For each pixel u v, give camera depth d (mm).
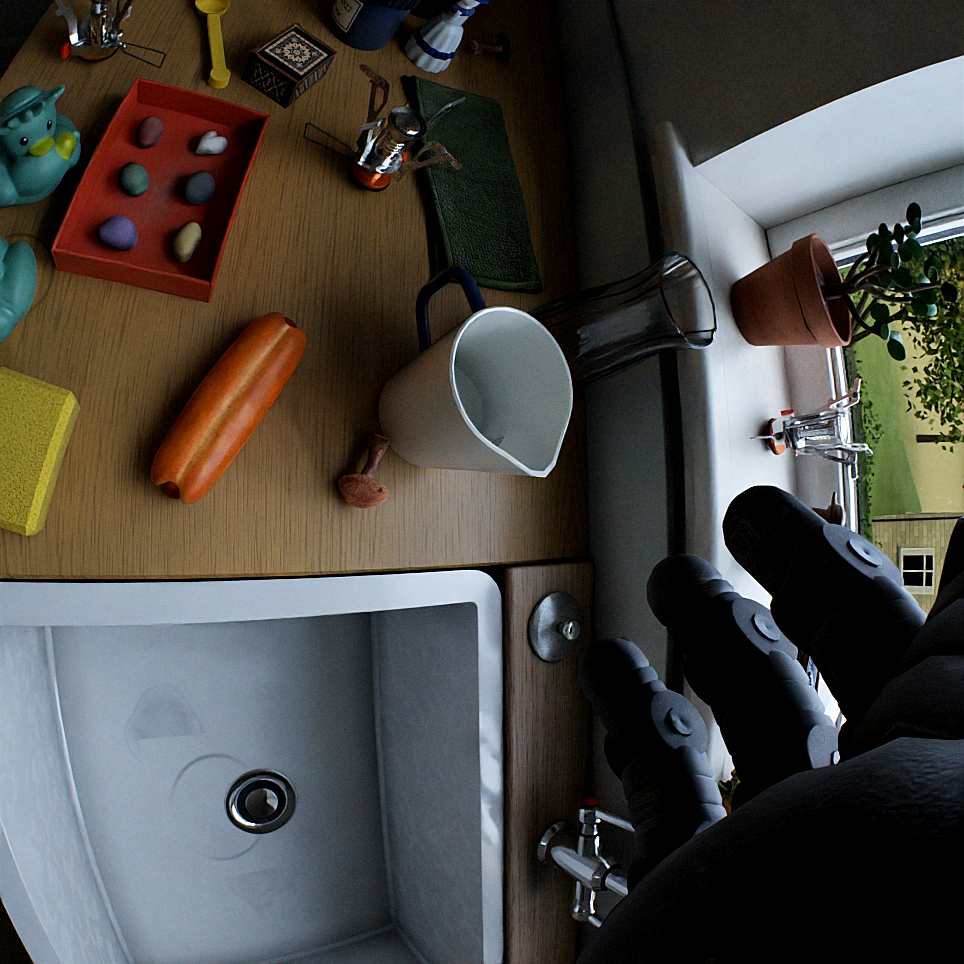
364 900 558
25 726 288
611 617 482
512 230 466
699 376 405
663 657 427
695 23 406
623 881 366
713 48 394
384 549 382
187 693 470
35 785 278
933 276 290
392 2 323
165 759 445
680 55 430
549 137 526
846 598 67
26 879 196
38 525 226
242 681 508
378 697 600
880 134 324
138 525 279
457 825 448
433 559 406
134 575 275
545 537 478
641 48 475
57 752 361
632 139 460
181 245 281
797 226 493
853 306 371
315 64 322
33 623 232
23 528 215
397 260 401
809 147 371
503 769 434
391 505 387
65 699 390
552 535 484
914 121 291
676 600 105
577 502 506
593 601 499
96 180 254
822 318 365
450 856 458
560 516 491
